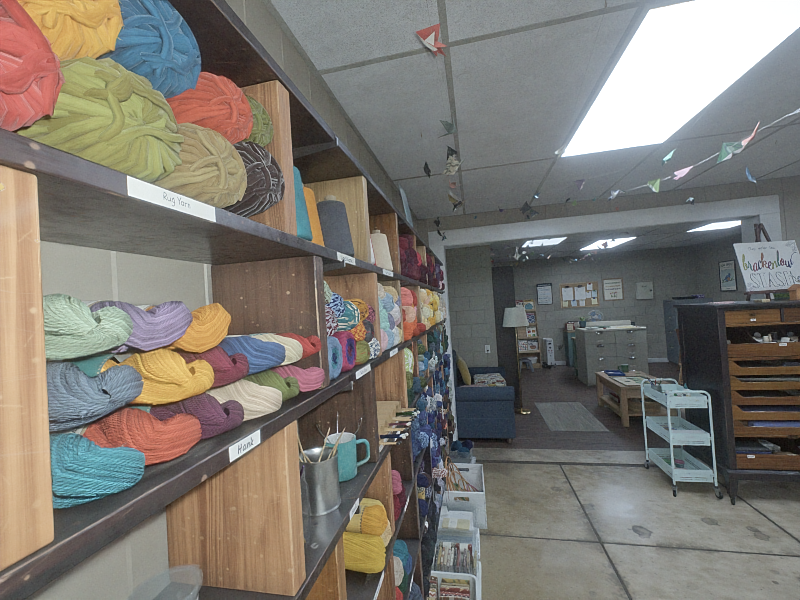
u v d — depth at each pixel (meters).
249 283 0.714
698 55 1.366
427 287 2.311
